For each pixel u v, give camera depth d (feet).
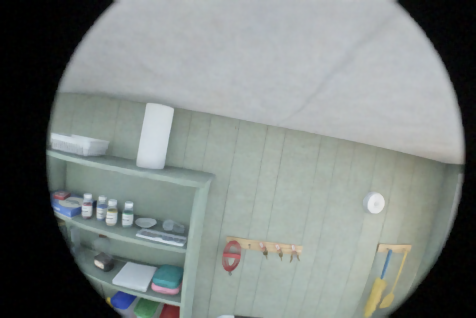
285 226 3.245
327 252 3.317
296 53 0.892
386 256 3.421
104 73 1.631
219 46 0.945
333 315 3.375
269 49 0.901
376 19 0.548
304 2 0.559
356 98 1.307
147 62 1.276
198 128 3.095
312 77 1.125
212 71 1.301
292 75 1.151
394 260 3.441
